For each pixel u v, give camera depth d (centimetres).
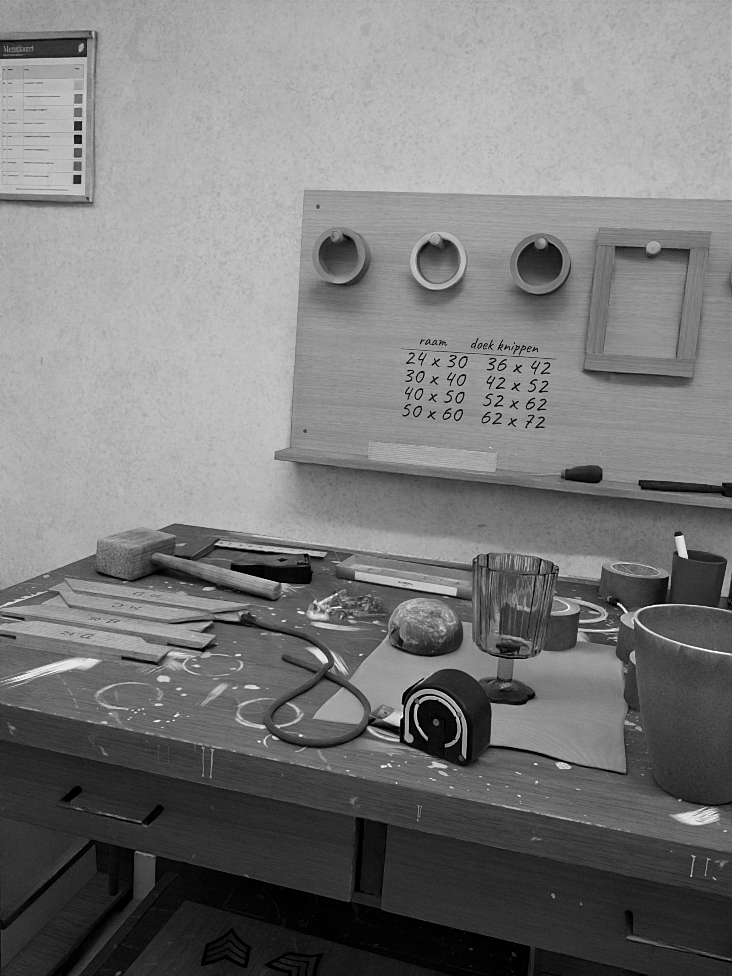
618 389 147.3
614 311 145.7
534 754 85.2
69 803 89.0
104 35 165.0
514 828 75.2
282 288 162.8
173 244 167.5
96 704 89.6
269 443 168.1
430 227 151.9
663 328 144.0
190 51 160.9
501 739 87.2
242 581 129.8
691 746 75.3
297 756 81.5
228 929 155.8
